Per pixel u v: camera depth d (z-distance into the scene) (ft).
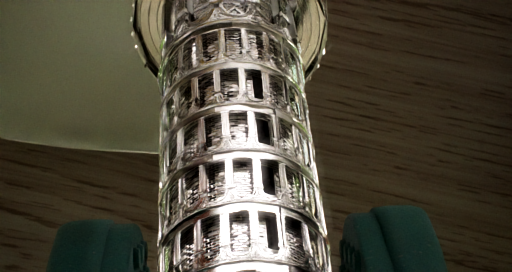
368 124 1.142
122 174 1.104
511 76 1.161
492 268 1.190
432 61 1.144
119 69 1.046
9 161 1.083
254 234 0.409
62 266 0.356
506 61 1.158
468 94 1.156
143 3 0.587
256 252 0.401
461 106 1.157
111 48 1.042
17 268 1.100
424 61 1.142
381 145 1.148
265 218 0.425
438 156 1.160
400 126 1.148
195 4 0.556
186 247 0.425
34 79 1.027
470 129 1.162
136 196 1.110
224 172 0.445
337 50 1.124
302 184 0.449
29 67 1.024
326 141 1.137
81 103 1.041
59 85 1.035
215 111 0.470
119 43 1.042
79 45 1.034
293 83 0.509
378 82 1.137
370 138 1.144
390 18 1.129
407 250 0.357
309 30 0.592
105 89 1.046
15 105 1.022
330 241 1.154
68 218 1.102
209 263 0.401
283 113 0.479
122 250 0.367
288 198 0.432
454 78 1.151
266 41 0.518
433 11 1.136
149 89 1.055
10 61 1.017
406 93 1.144
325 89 1.128
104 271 0.353
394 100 1.143
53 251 0.370
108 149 1.039
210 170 0.449
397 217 0.380
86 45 1.036
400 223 0.375
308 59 0.605
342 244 0.409
